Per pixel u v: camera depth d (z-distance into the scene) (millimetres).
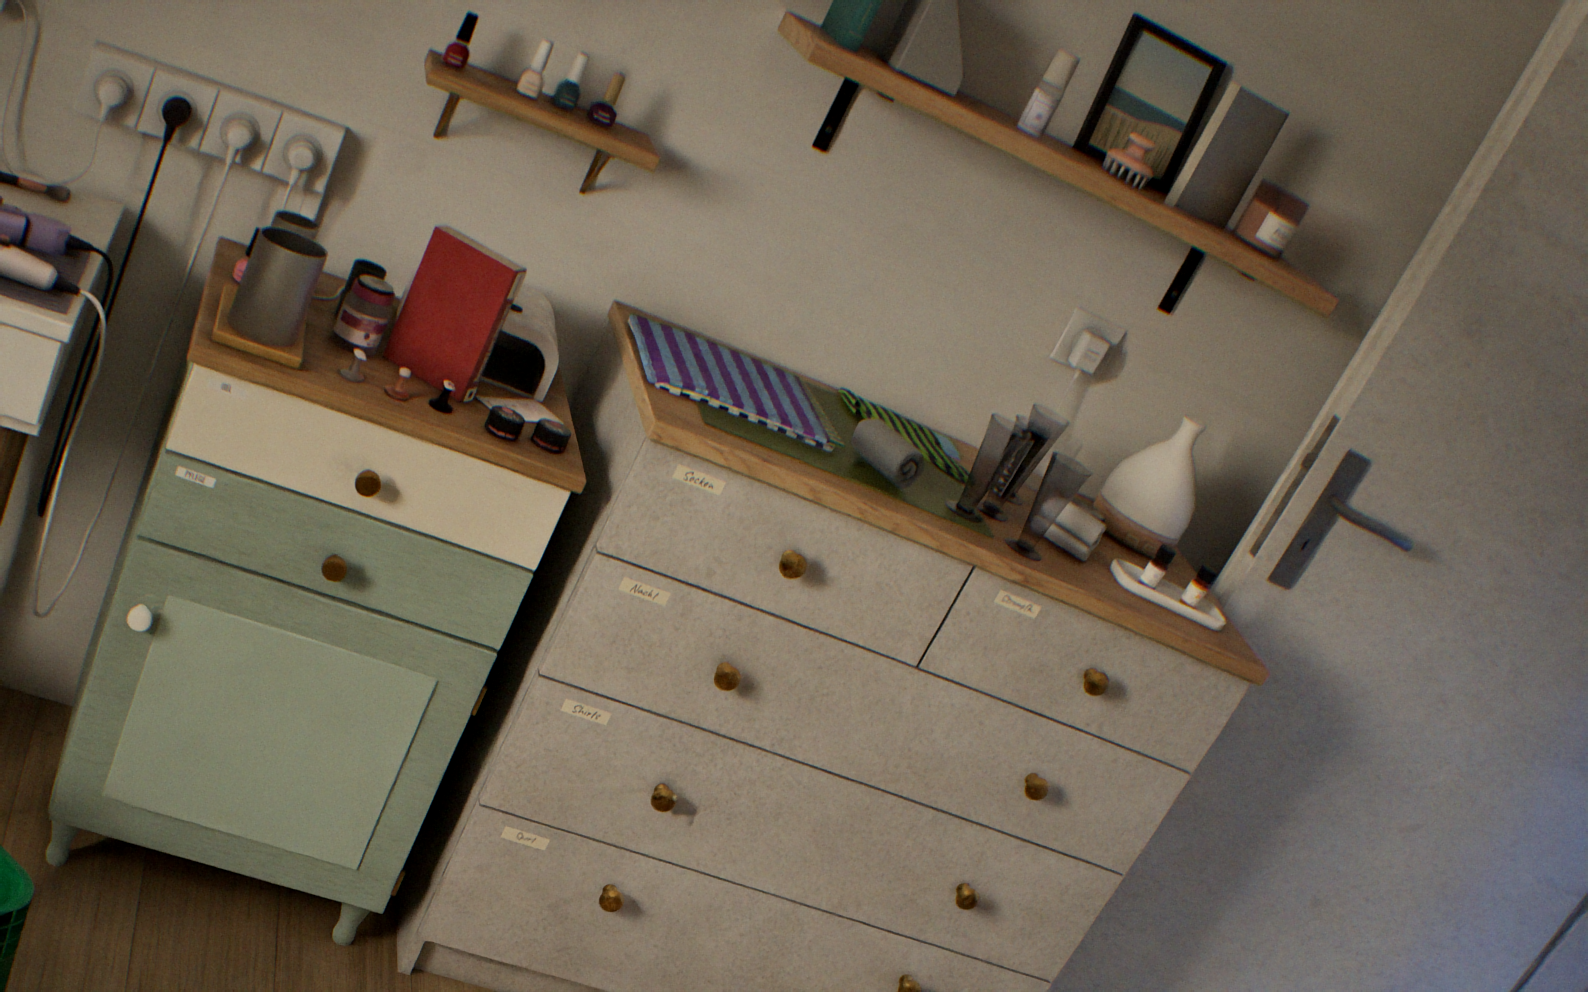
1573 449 2554
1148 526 2561
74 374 2485
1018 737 2474
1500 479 2577
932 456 2492
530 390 2346
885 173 2426
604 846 2517
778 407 2326
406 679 2336
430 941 2584
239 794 2413
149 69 2202
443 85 2181
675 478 2203
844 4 2190
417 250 2434
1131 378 2640
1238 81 2373
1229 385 2658
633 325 2369
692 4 2264
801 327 2554
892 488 2311
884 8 2285
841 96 2348
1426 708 2817
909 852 2572
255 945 2547
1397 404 2493
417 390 2199
